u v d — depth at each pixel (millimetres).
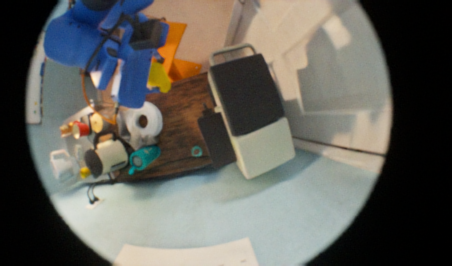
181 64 1496
